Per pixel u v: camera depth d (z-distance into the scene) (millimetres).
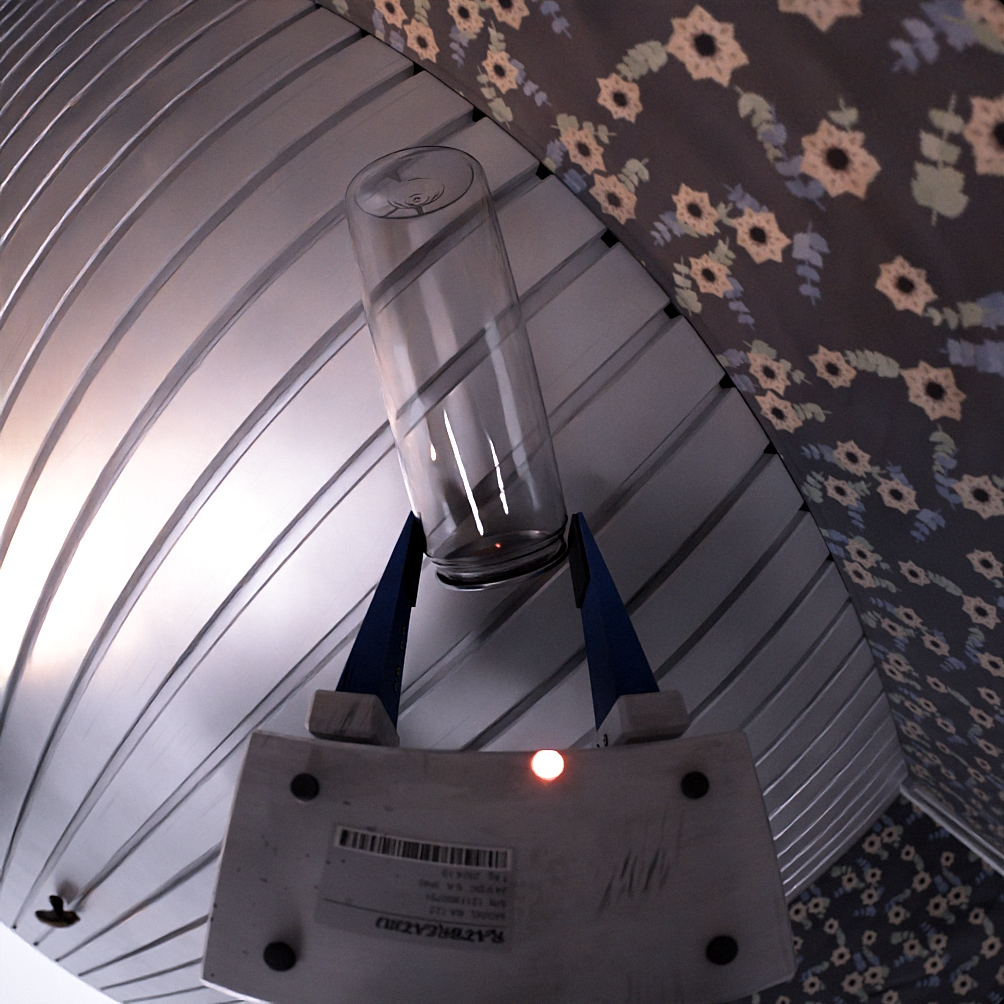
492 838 66
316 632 194
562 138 149
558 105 131
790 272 119
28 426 153
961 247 57
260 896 52
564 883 59
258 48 137
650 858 61
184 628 184
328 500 197
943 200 53
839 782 284
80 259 145
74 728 181
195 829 203
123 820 195
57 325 155
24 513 159
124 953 220
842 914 264
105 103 125
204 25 125
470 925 53
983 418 82
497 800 72
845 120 60
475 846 64
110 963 230
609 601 130
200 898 214
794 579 228
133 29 112
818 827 295
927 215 60
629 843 64
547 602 206
